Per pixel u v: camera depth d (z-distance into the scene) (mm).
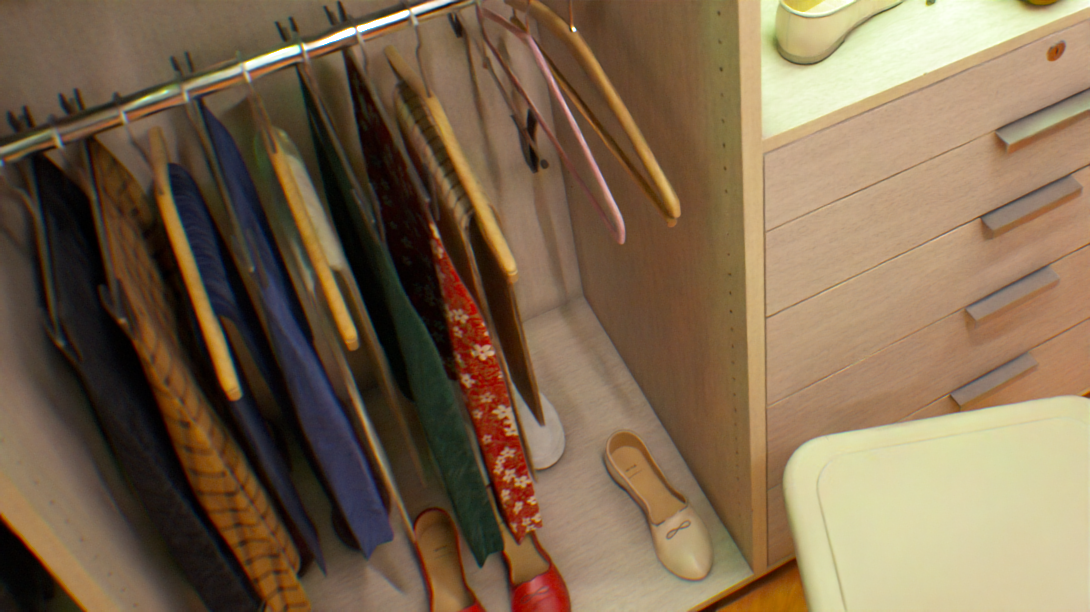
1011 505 1285
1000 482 1306
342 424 1200
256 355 1226
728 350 1408
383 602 1676
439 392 1249
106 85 1391
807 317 1362
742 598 1763
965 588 1218
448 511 1780
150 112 1095
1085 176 1500
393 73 1594
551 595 1650
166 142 1478
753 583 1779
